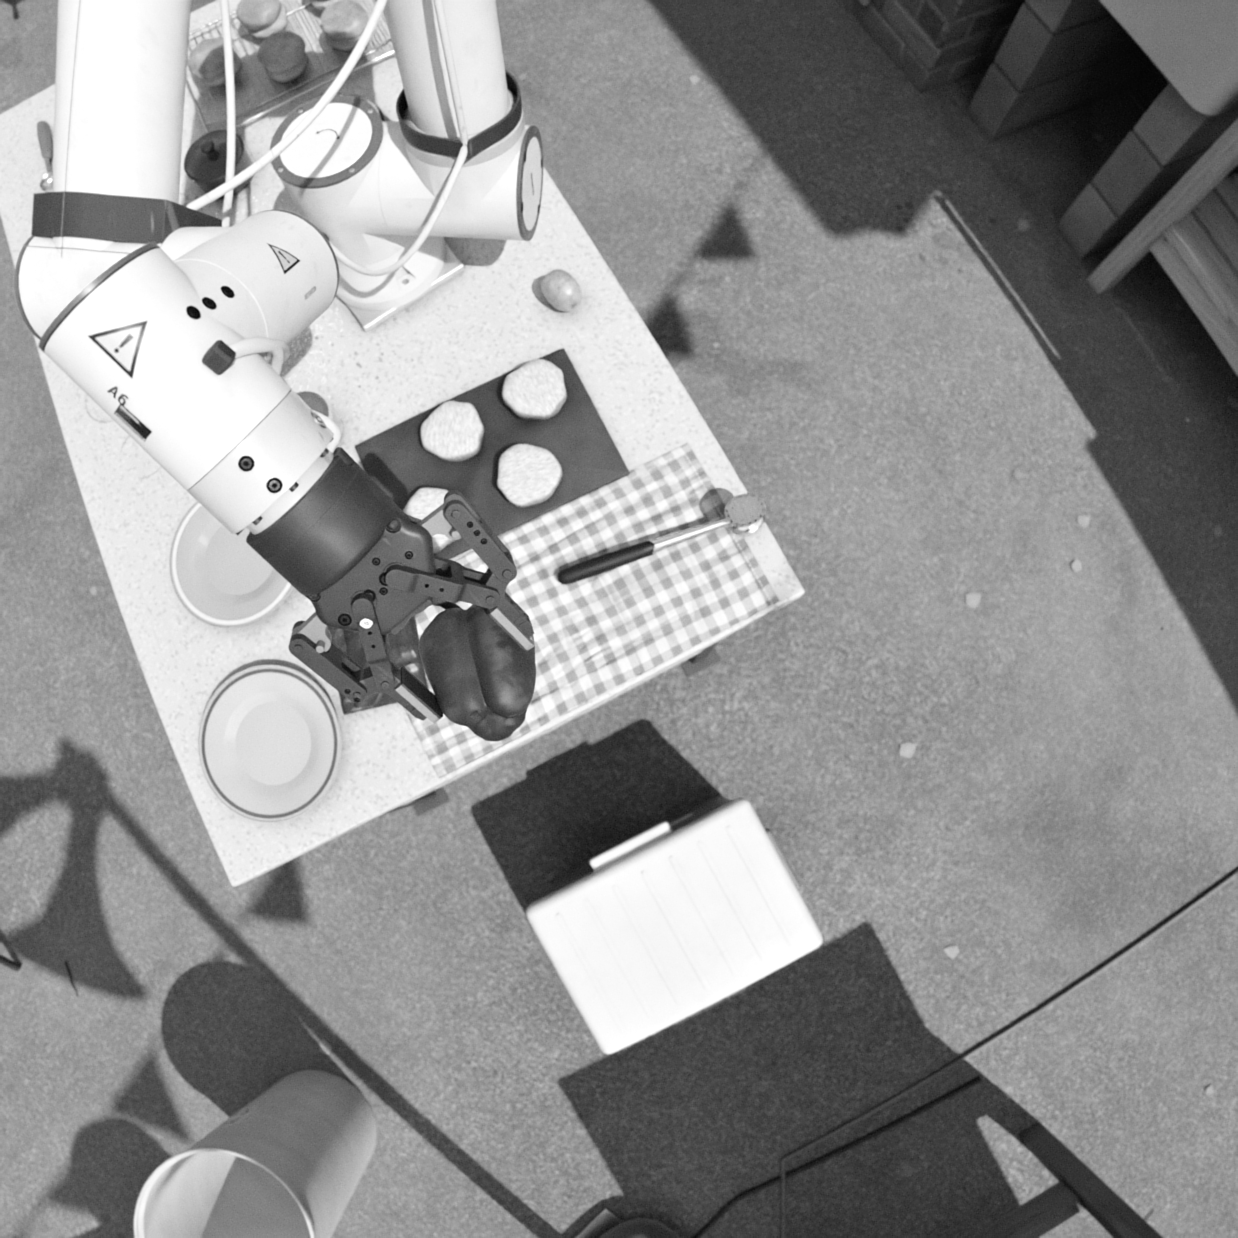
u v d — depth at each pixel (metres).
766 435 1.666
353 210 0.722
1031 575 1.611
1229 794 1.526
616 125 1.808
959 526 1.630
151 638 0.840
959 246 1.743
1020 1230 1.186
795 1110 1.439
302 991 1.488
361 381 0.886
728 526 0.847
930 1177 1.408
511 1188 1.418
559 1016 1.478
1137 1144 1.407
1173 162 1.402
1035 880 1.507
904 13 1.701
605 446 0.859
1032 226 1.753
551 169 1.787
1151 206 1.596
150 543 0.859
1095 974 1.460
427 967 1.496
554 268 0.907
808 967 1.488
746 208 1.762
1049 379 1.685
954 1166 1.411
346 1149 1.268
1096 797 1.532
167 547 0.857
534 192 0.760
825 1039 1.463
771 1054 1.460
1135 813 1.524
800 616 1.603
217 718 0.810
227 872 0.797
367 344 0.894
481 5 0.543
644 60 1.844
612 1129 1.438
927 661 1.584
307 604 0.844
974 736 1.558
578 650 0.832
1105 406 1.673
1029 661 1.581
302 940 1.505
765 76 1.831
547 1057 1.464
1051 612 1.597
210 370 0.354
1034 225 1.754
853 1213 1.399
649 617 0.837
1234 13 1.059
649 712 1.576
